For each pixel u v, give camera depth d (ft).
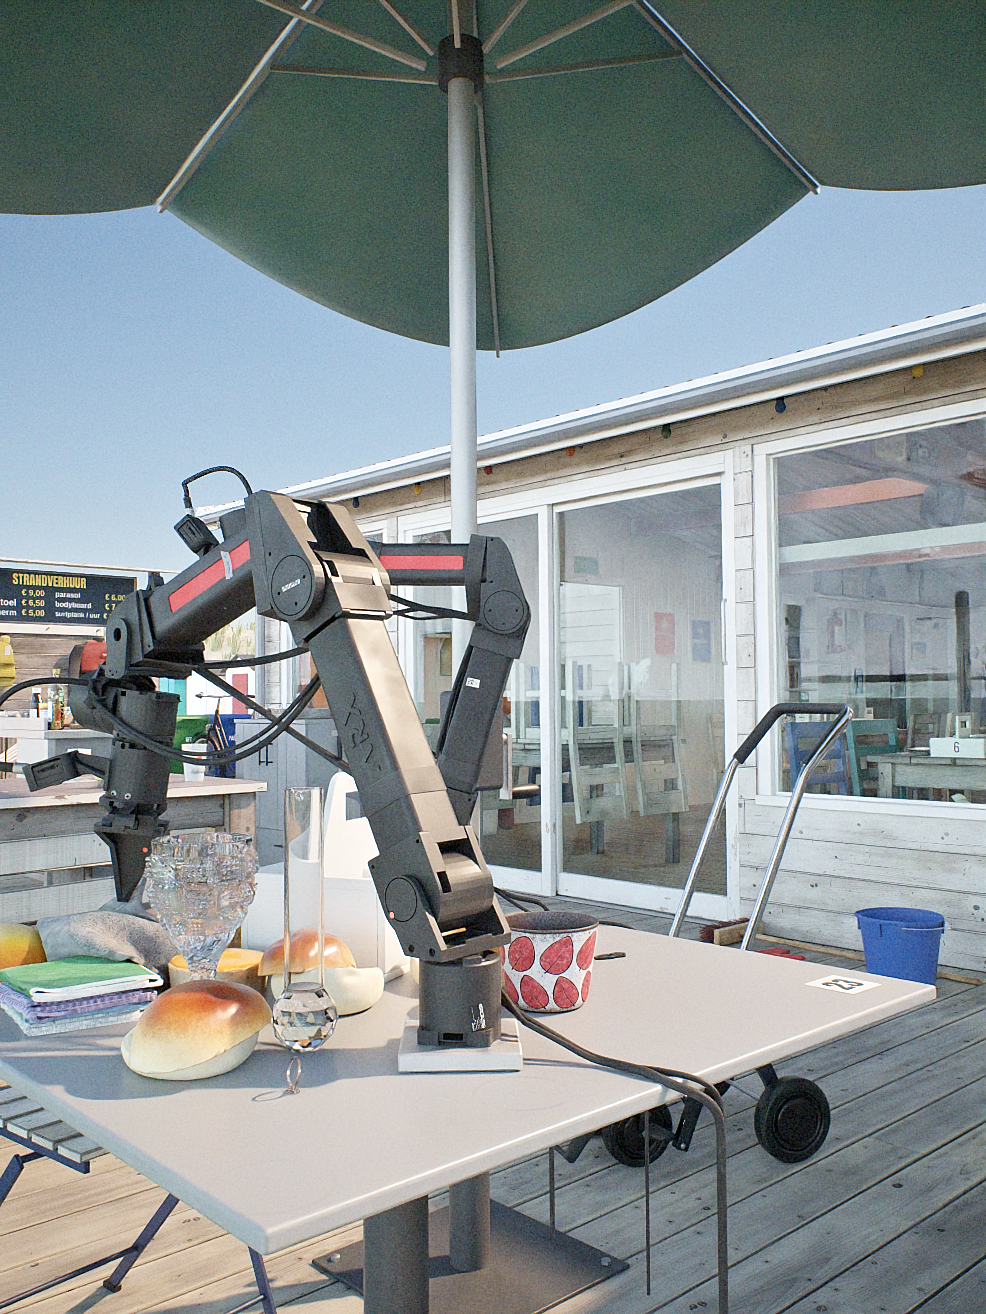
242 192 9.538
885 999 3.232
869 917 13.065
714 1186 7.686
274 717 3.351
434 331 11.447
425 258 10.436
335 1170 2.083
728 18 7.747
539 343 11.761
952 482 19.443
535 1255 6.694
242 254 10.136
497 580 4.496
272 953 3.154
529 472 19.475
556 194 9.641
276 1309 6.173
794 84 8.112
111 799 3.501
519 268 10.843
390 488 20.593
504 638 4.531
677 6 7.889
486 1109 2.388
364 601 2.997
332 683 2.947
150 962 3.448
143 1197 7.595
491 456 18.521
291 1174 2.067
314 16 6.890
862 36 7.451
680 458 17.078
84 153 8.460
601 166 9.244
